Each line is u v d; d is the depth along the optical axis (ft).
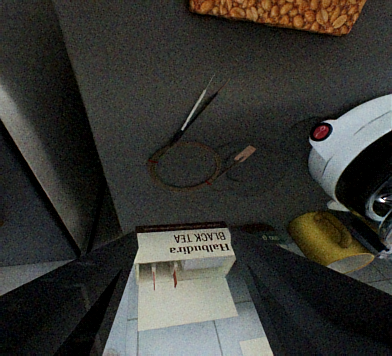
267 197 1.013
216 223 1.075
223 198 0.967
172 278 1.027
